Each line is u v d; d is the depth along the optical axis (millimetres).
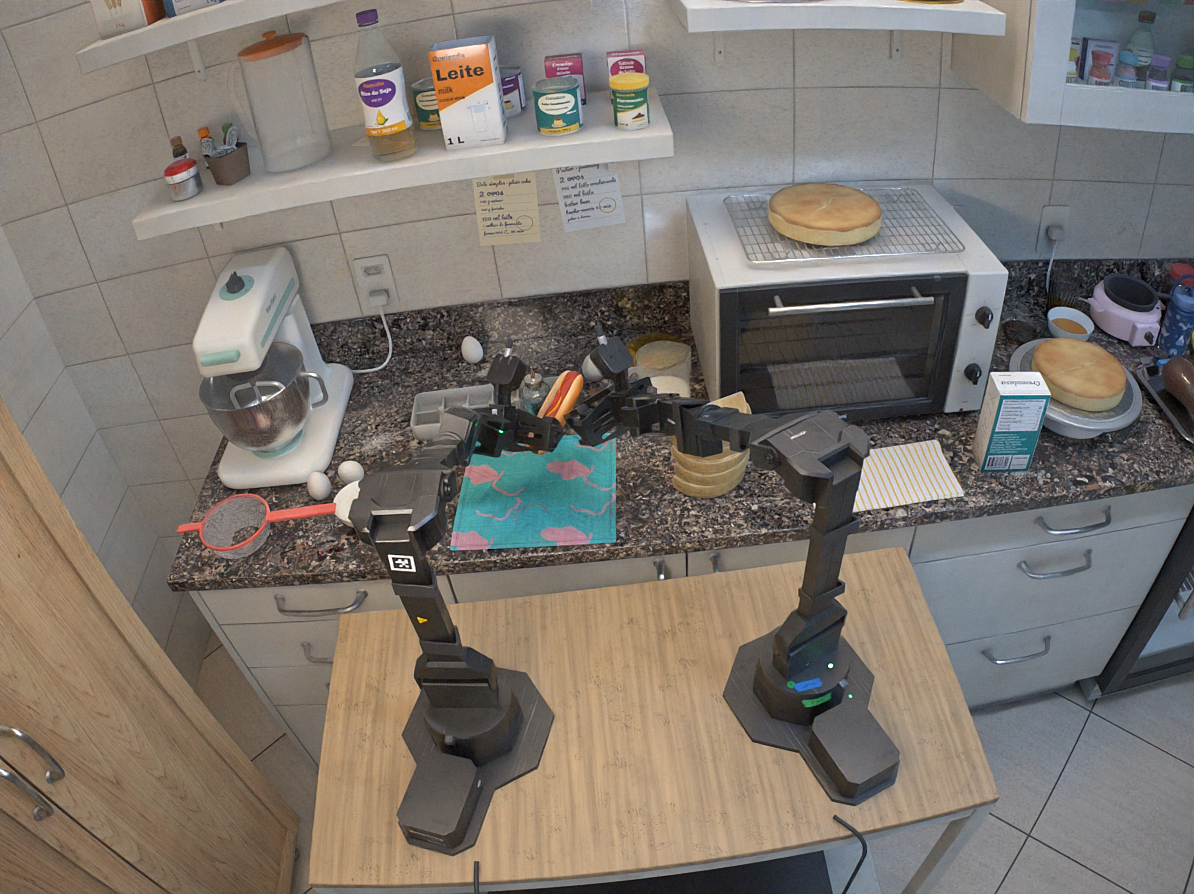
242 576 1320
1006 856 1621
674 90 1426
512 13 1318
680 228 1616
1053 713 1883
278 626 1472
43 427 1636
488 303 1702
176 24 1033
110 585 1174
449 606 1311
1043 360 1379
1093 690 1823
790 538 1303
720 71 1403
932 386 1394
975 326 1309
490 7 1308
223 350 1316
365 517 835
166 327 1696
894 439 1420
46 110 1328
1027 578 1484
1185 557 1429
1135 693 1871
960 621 1559
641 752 1086
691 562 1389
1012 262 1665
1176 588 1500
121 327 1685
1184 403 1367
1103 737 1797
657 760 1074
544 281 1684
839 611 1017
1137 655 1669
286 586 1396
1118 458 1319
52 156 1395
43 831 880
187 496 2035
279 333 1530
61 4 1196
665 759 1074
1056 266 1670
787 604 1249
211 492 1490
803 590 974
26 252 1531
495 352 1738
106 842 1014
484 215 1577
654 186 1554
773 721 1090
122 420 1859
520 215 1582
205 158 1265
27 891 830
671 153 1237
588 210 1581
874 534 1368
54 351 1694
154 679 1275
